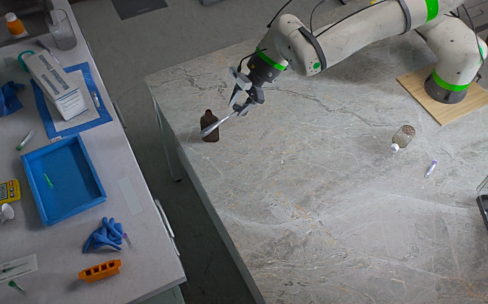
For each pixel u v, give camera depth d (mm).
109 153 1405
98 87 1561
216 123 1393
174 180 2361
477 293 1308
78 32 1719
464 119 1672
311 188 1505
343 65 1829
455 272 1344
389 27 1213
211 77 1791
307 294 1306
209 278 2100
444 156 1579
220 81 1779
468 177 1530
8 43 1681
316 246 1389
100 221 1274
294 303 1292
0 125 1466
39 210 1260
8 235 1249
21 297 1153
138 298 1156
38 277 1182
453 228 1424
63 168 1370
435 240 1401
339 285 1321
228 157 1575
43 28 1977
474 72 1588
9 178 1353
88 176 1354
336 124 1658
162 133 2035
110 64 2885
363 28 1204
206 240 2206
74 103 1440
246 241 1398
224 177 1529
